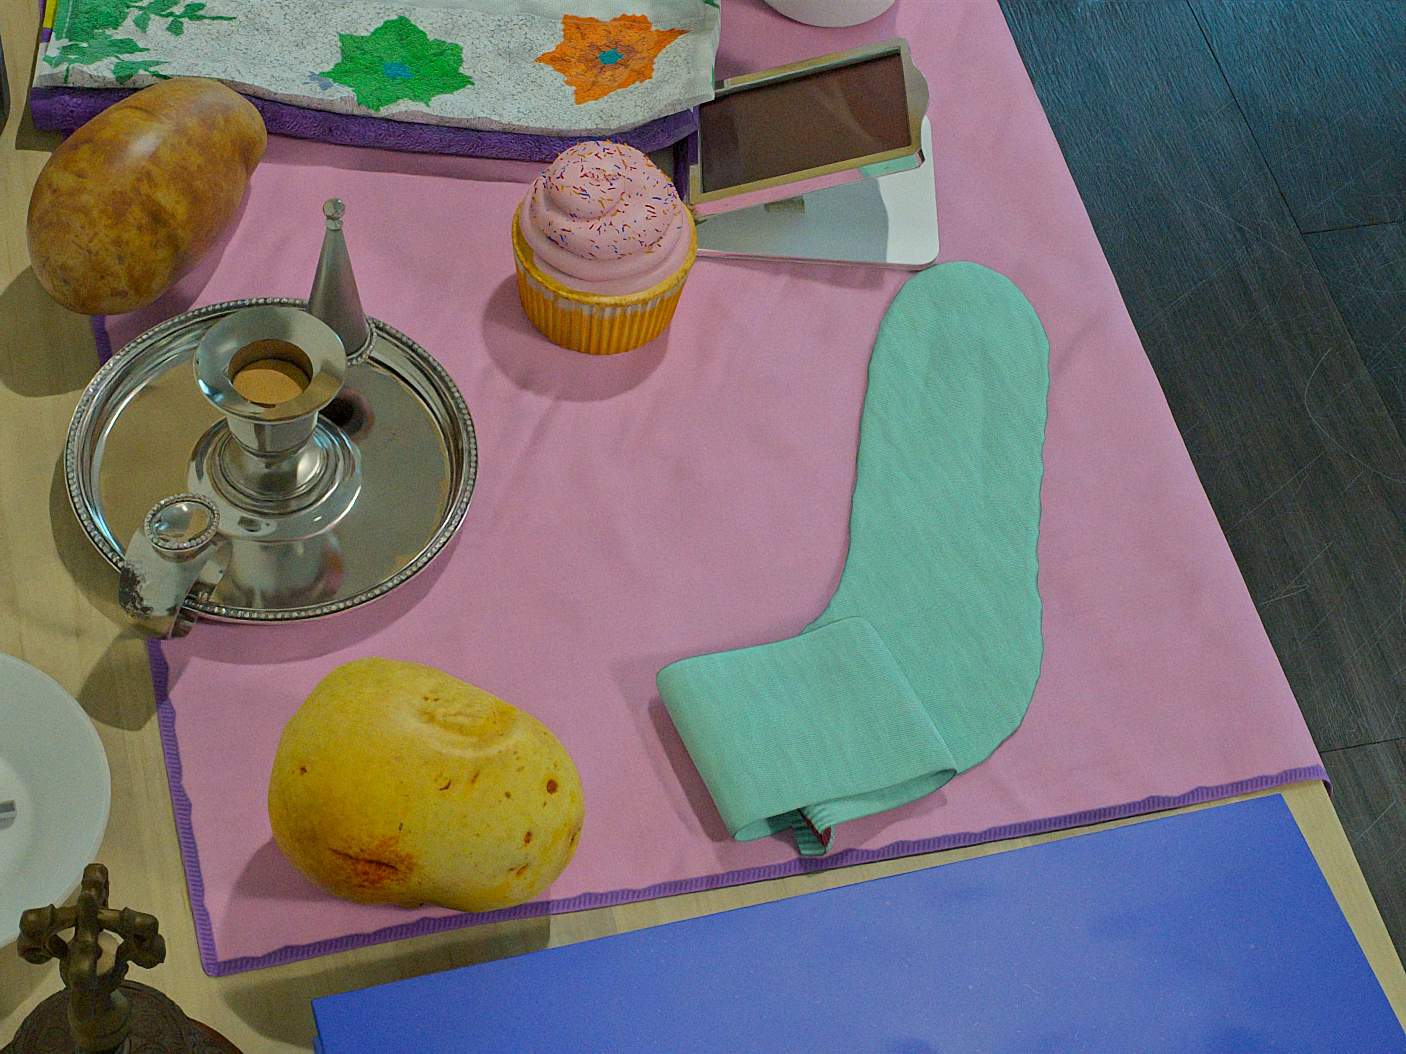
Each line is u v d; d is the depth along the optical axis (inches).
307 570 35.14
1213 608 36.26
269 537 35.35
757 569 35.97
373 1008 30.86
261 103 38.83
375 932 32.43
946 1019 31.33
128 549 33.22
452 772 30.81
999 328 38.60
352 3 40.23
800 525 36.44
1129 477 37.40
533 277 36.79
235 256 38.11
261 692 34.15
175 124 36.50
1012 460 37.31
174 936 32.18
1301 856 33.14
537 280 36.76
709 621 35.43
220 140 36.97
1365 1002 31.90
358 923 32.48
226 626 34.64
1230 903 32.63
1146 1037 31.38
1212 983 31.91
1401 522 75.01
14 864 32.15
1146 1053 31.25
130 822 32.97
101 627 34.49
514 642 34.94
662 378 37.61
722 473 36.81
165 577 33.06
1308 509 74.95
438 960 32.34
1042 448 37.53
